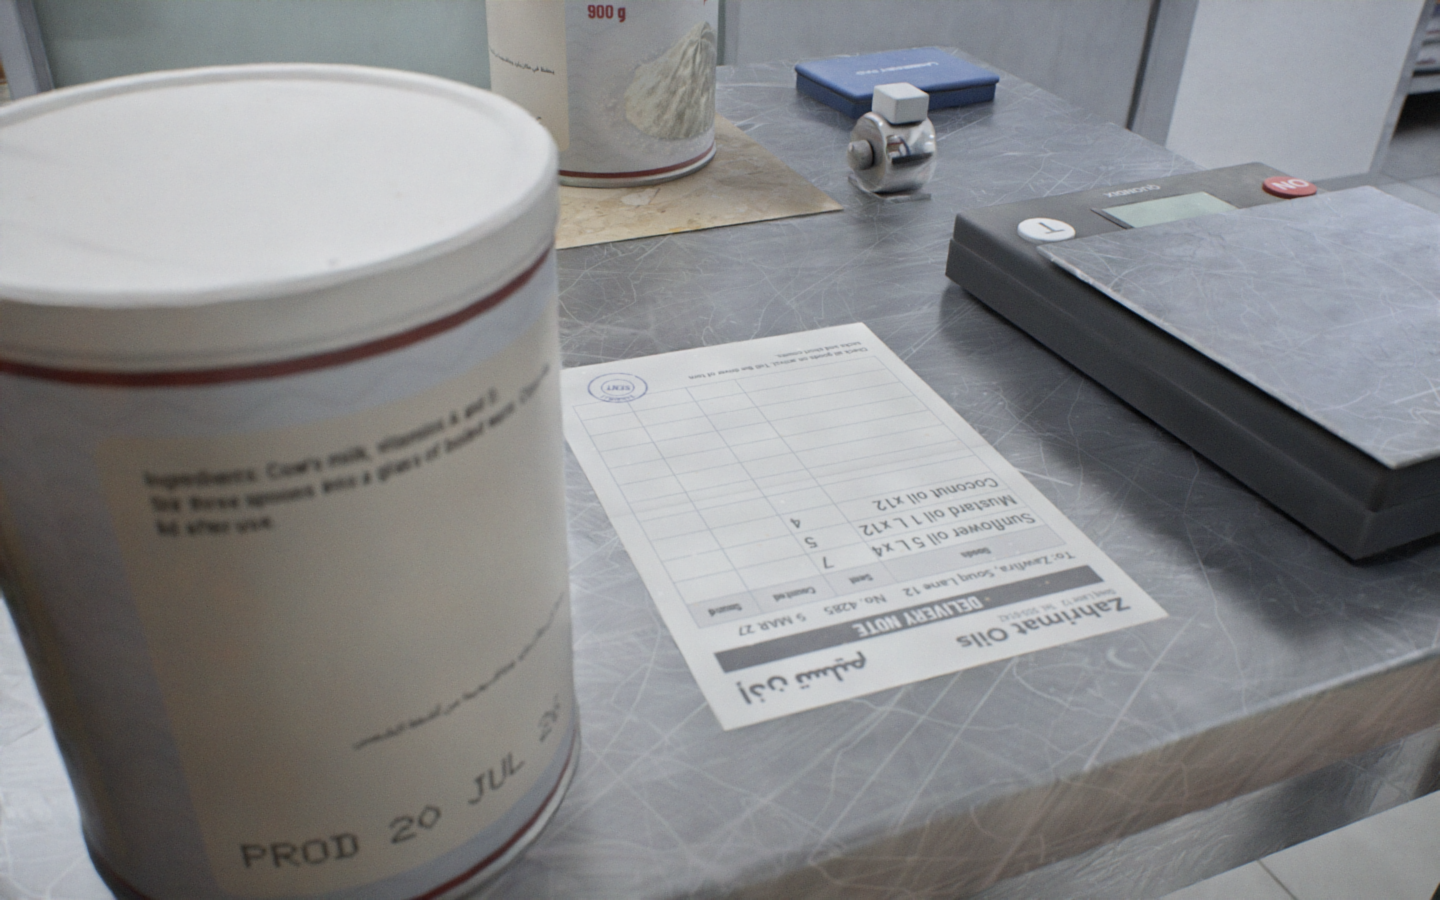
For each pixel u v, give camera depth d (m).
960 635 0.381
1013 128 0.784
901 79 0.808
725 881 0.305
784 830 0.318
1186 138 2.671
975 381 0.514
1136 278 0.495
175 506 0.218
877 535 0.423
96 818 0.282
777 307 0.567
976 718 0.352
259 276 0.202
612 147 0.670
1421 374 0.434
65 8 1.788
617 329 0.545
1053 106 0.823
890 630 0.383
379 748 0.261
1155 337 0.474
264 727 0.249
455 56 2.033
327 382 0.214
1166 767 0.354
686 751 0.340
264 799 0.259
